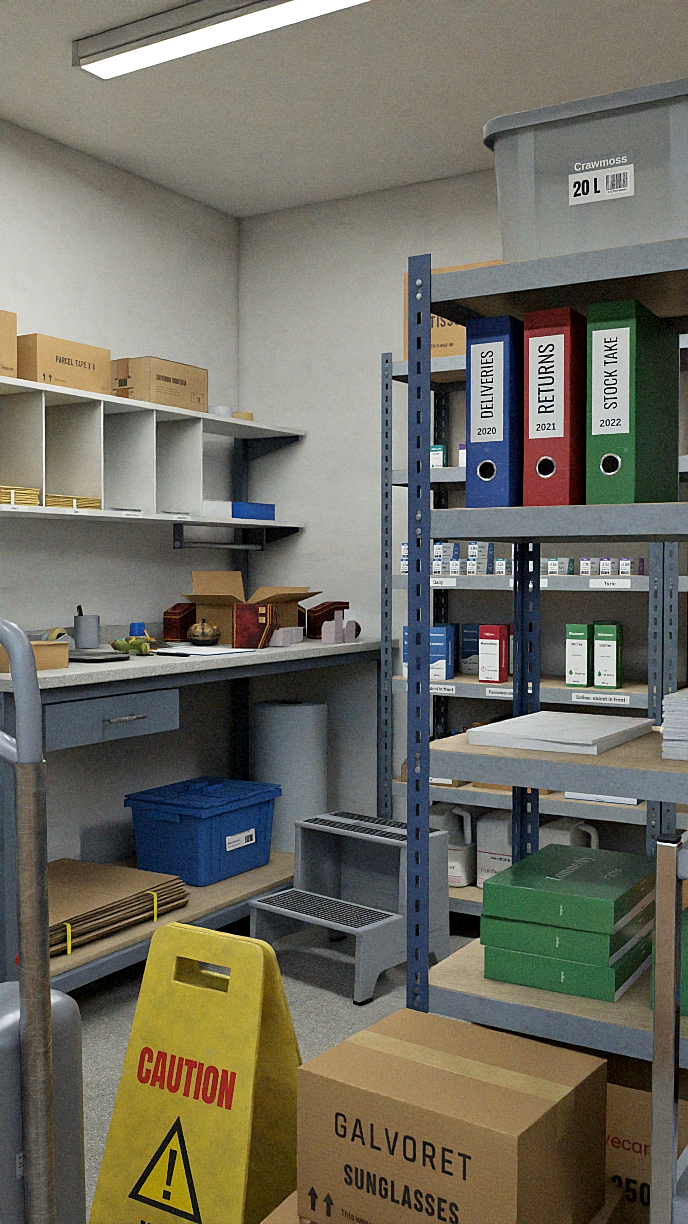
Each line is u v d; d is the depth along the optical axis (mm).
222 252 4402
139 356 4017
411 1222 1411
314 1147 1496
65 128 3554
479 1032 1624
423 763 1805
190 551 4273
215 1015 1665
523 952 1808
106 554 3896
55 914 2970
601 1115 1521
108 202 3872
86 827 3837
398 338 4130
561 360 1745
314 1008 3035
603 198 1735
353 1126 1459
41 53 3029
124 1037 2842
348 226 4226
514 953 1813
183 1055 1677
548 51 3019
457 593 4034
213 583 4016
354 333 4224
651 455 1776
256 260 4445
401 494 4140
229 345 4450
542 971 1790
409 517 1807
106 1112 2446
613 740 1813
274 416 4420
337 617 3837
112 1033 2867
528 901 1794
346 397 4250
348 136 3627
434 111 3425
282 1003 1686
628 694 3296
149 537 4079
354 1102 1457
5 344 3113
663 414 1842
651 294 1858
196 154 3785
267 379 4432
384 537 3698
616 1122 1703
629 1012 1696
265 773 4023
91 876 3345
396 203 4119
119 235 3920
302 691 4386
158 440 3913
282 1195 1815
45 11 2797
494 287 1724
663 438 1844
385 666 3708
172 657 3260
